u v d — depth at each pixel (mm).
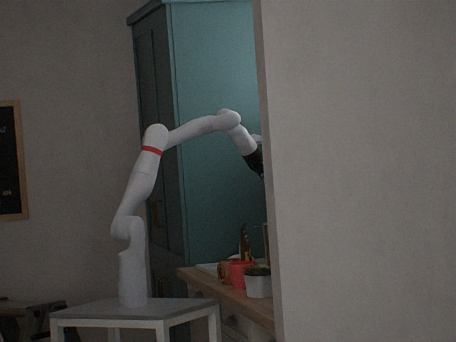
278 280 3424
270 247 3482
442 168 3499
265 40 3376
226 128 4647
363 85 3441
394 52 3459
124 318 4124
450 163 3504
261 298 4123
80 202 6170
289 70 3393
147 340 6263
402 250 3479
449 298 3513
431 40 3482
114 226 4282
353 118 3437
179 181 5201
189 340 5258
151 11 5477
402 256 3479
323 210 3424
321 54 3412
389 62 3456
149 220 6115
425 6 3476
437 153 3495
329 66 3418
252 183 5271
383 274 3468
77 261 6174
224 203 5246
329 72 3418
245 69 5252
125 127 6211
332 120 3424
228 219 5251
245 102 5255
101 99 6181
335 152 3428
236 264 4448
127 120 6213
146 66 5845
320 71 3413
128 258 4266
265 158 3456
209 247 5236
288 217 3403
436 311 3506
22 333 5240
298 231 3410
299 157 3405
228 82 5237
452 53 3497
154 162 4438
